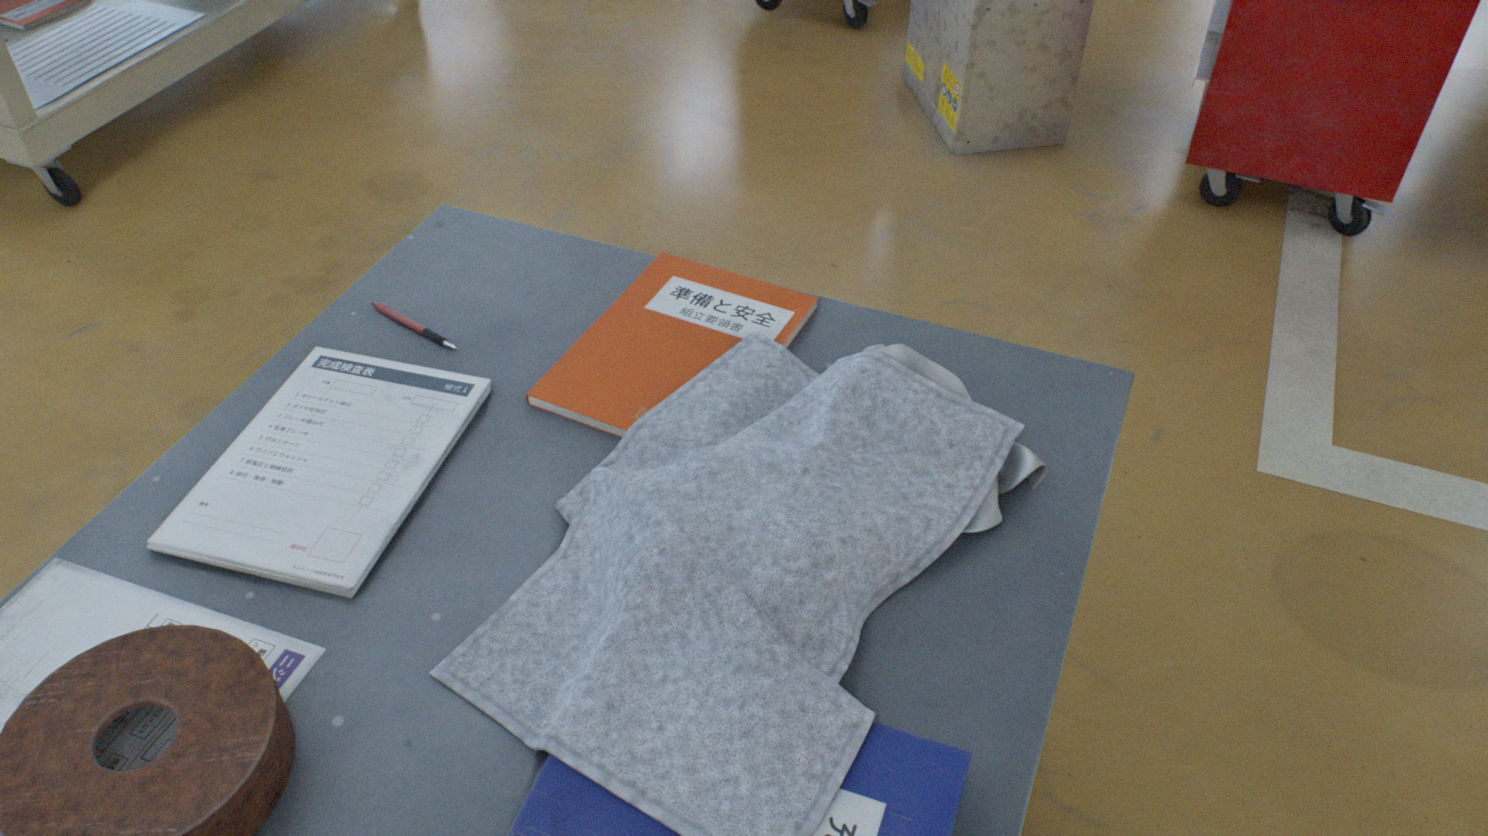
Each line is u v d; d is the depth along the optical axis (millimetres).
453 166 3021
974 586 1068
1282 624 1948
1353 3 2444
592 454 1193
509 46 3543
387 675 993
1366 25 2461
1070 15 2876
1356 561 2051
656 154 3073
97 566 1079
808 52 3525
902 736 907
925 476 1127
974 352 1318
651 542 998
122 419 2302
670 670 944
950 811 864
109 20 3103
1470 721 1812
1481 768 1751
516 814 899
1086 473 1177
